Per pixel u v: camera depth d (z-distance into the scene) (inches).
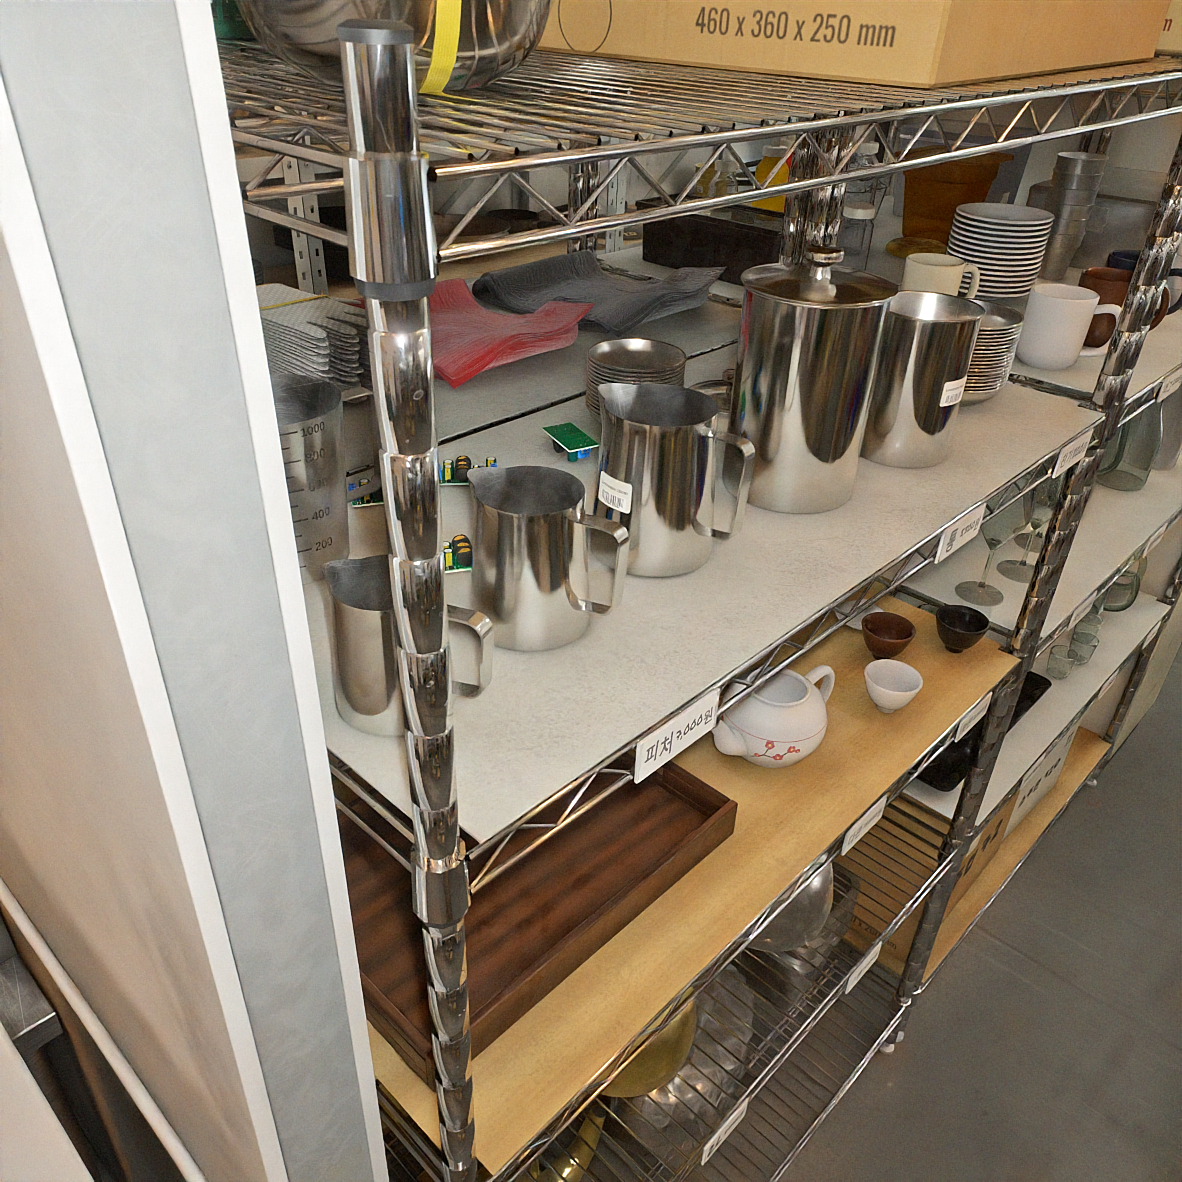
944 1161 65.55
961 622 52.56
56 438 13.50
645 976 34.53
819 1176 64.39
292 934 20.72
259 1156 23.41
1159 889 86.04
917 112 22.28
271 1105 22.67
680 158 152.18
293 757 18.67
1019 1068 71.33
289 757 18.60
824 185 20.80
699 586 30.56
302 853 19.94
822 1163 65.09
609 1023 32.94
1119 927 82.38
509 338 44.95
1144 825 92.56
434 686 18.13
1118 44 33.08
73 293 12.62
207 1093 25.30
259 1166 23.90
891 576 58.61
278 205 108.27
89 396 13.34
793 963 64.05
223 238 13.79
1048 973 78.25
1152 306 43.17
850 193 162.44
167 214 13.07
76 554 15.01
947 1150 66.16
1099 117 75.62
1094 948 80.48
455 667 26.55
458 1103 25.54
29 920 31.59
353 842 38.92
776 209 69.87
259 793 18.41
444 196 123.54
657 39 29.21
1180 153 39.14
